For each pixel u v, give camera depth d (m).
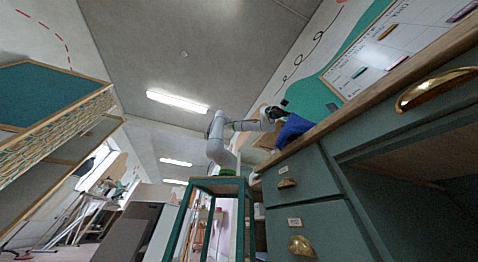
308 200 0.361
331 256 0.261
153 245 1.020
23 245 2.201
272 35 2.025
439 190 0.439
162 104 3.327
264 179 0.583
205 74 2.606
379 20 0.895
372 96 0.266
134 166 5.384
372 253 0.214
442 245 0.262
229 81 2.701
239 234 0.482
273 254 0.401
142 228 1.028
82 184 3.277
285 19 1.864
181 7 1.824
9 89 1.263
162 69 2.572
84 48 2.127
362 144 0.274
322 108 1.131
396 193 0.330
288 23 1.898
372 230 0.231
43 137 1.210
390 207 0.283
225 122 1.142
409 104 0.225
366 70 0.870
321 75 1.245
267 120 0.916
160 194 4.770
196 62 2.425
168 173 7.830
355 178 0.309
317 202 0.340
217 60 2.375
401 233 0.244
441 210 0.354
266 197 0.527
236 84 2.747
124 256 0.916
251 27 1.960
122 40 2.199
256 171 0.638
